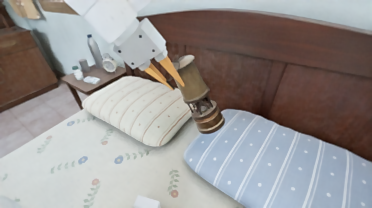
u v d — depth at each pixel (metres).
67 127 0.907
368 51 0.489
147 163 0.701
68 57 2.003
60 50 2.032
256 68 0.719
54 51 2.170
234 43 0.703
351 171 0.499
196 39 0.797
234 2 0.678
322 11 0.545
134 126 0.743
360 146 0.645
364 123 0.599
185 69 0.405
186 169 0.669
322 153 0.549
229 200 0.571
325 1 0.530
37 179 0.683
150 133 0.717
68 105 1.972
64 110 1.900
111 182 0.648
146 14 0.973
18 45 1.826
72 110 1.891
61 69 2.390
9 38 1.754
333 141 0.694
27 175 0.701
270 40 0.620
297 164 0.520
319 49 0.551
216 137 0.635
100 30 0.273
